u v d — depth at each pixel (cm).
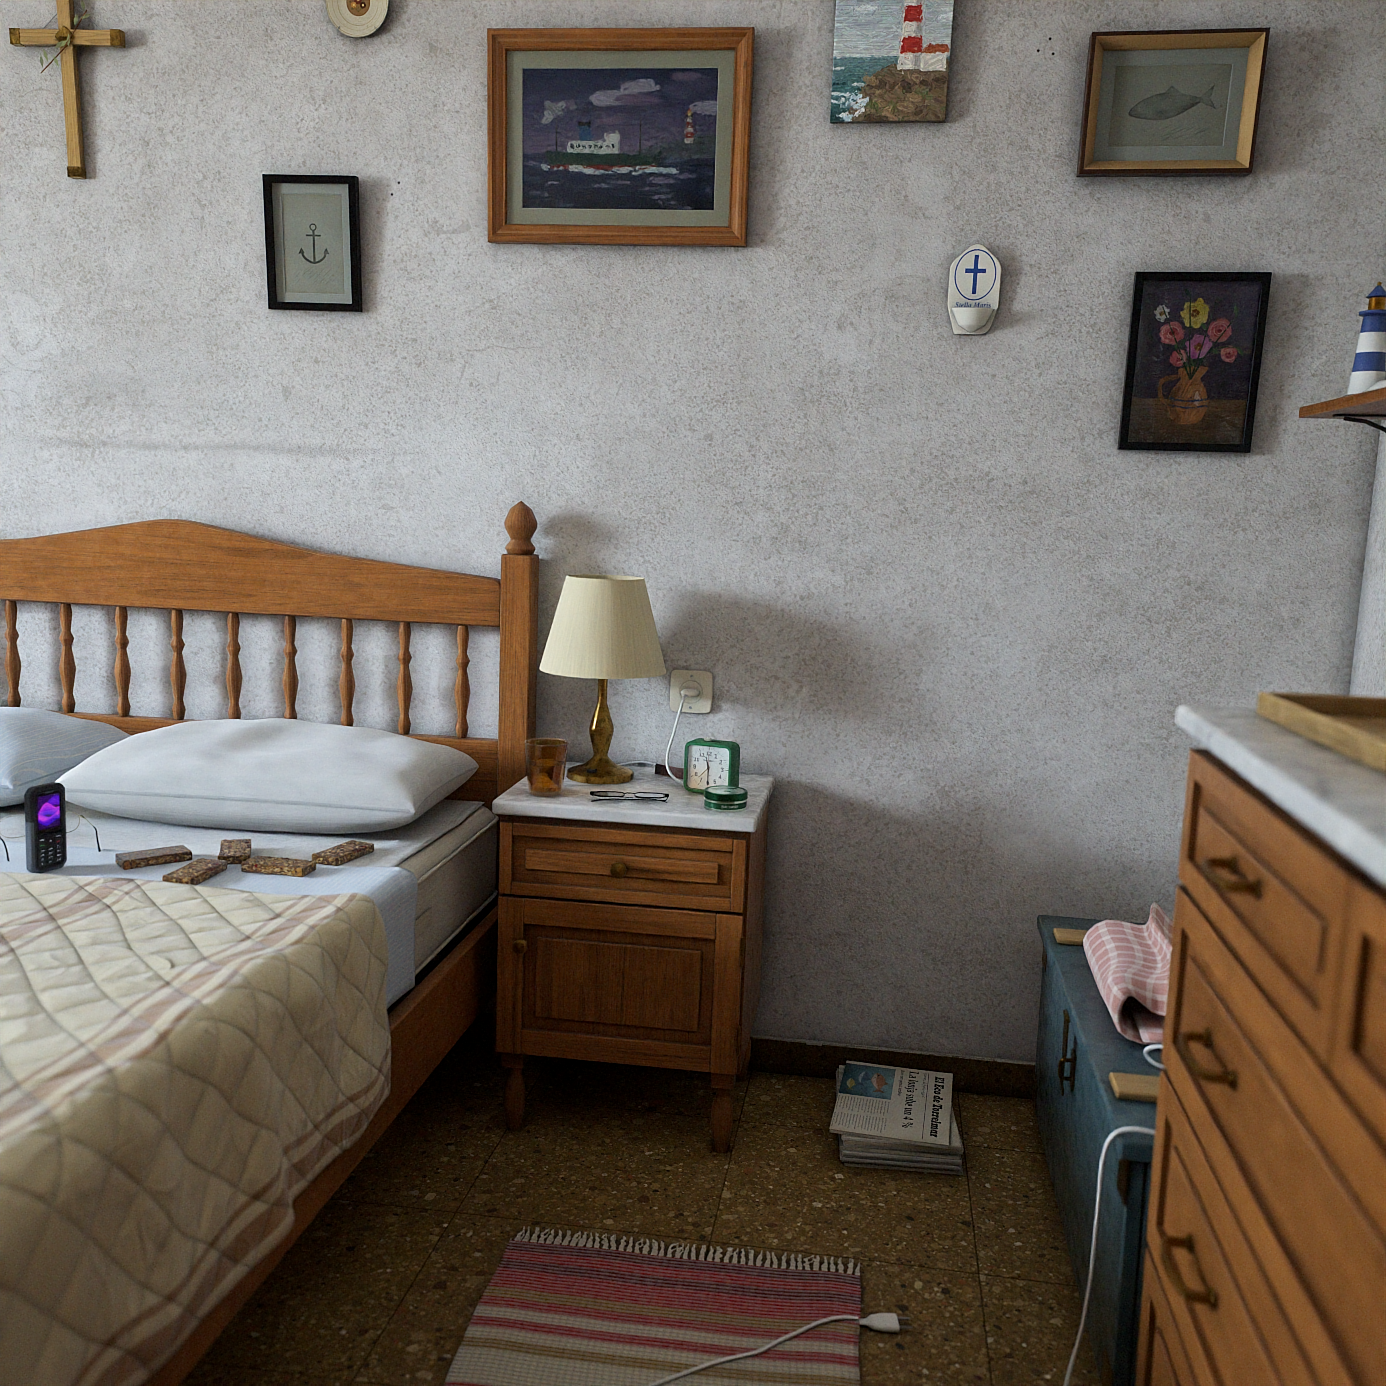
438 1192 214.6
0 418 268.0
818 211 240.1
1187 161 228.7
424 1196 213.2
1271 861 112.3
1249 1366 109.7
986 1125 245.0
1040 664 245.6
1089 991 205.9
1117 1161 165.5
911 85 233.0
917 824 253.1
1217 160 228.3
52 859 199.1
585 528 254.2
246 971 156.4
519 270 249.2
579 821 224.9
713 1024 224.6
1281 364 232.8
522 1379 170.1
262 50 250.3
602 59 239.9
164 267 258.8
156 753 225.5
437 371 254.1
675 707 255.7
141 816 223.5
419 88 247.2
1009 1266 200.3
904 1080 248.4
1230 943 120.0
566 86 241.8
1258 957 111.4
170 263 258.6
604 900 224.3
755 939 242.7
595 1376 171.1
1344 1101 90.9
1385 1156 83.5
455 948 226.3
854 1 231.9
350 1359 173.7
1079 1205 191.4
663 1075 260.3
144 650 270.6
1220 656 241.0
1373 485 233.4
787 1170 225.6
